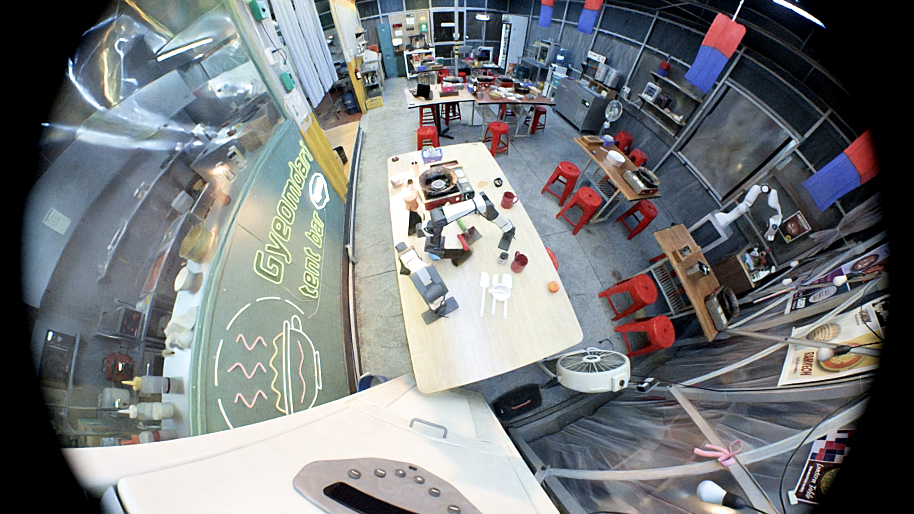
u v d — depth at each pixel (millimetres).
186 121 1367
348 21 2505
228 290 536
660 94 1637
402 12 3490
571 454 1148
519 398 1321
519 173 2591
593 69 2489
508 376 1491
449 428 568
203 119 1625
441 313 935
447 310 999
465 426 621
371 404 553
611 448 1121
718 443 240
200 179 1822
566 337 931
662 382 1325
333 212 1709
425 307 1017
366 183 2529
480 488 265
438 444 424
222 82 1515
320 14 2790
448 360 898
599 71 2348
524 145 2945
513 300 1030
